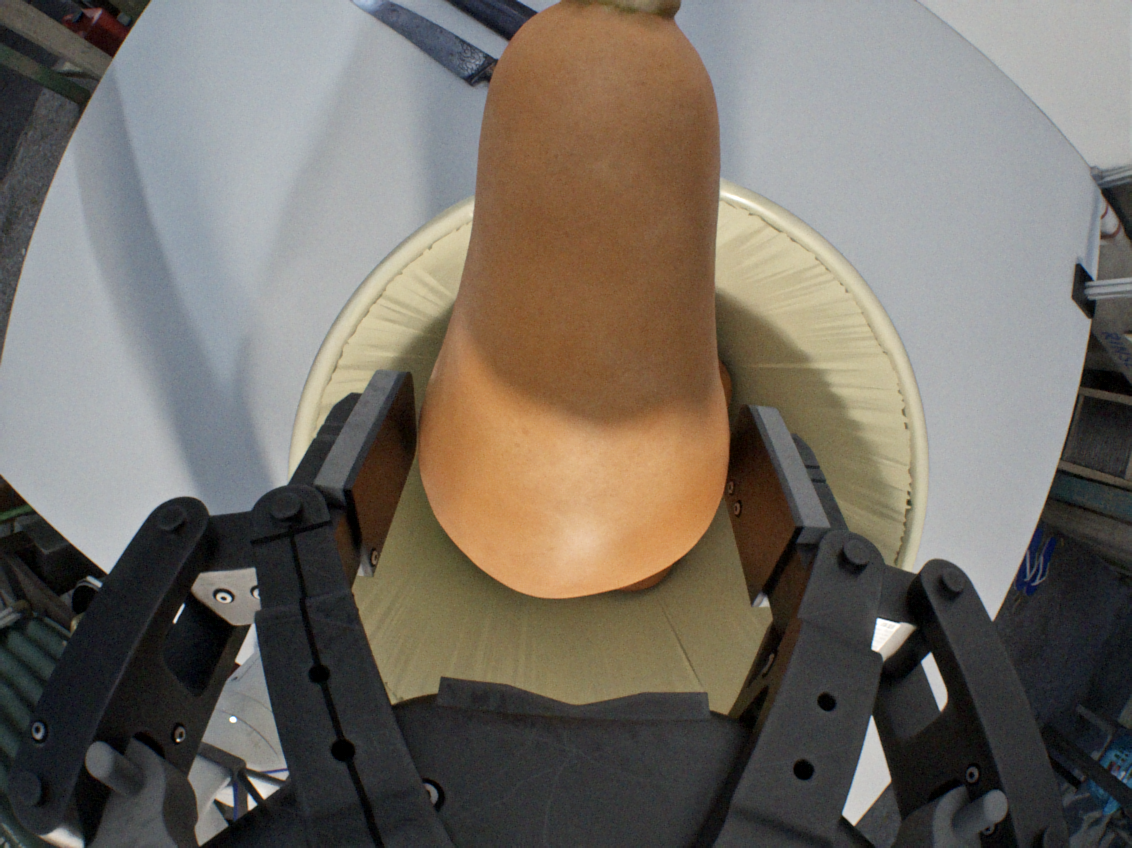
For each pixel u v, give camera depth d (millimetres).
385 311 203
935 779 54
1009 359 501
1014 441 513
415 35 442
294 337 478
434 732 50
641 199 59
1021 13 333
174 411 481
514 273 70
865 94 465
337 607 55
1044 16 305
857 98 465
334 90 451
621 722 54
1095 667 1627
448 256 208
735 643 283
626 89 51
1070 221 484
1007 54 420
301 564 64
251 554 70
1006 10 349
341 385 202
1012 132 470
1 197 1225
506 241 68
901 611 71
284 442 488
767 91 464
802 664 53
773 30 455
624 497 88
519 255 68
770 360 319
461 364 87
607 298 68
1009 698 51
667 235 63
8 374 464
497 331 77
